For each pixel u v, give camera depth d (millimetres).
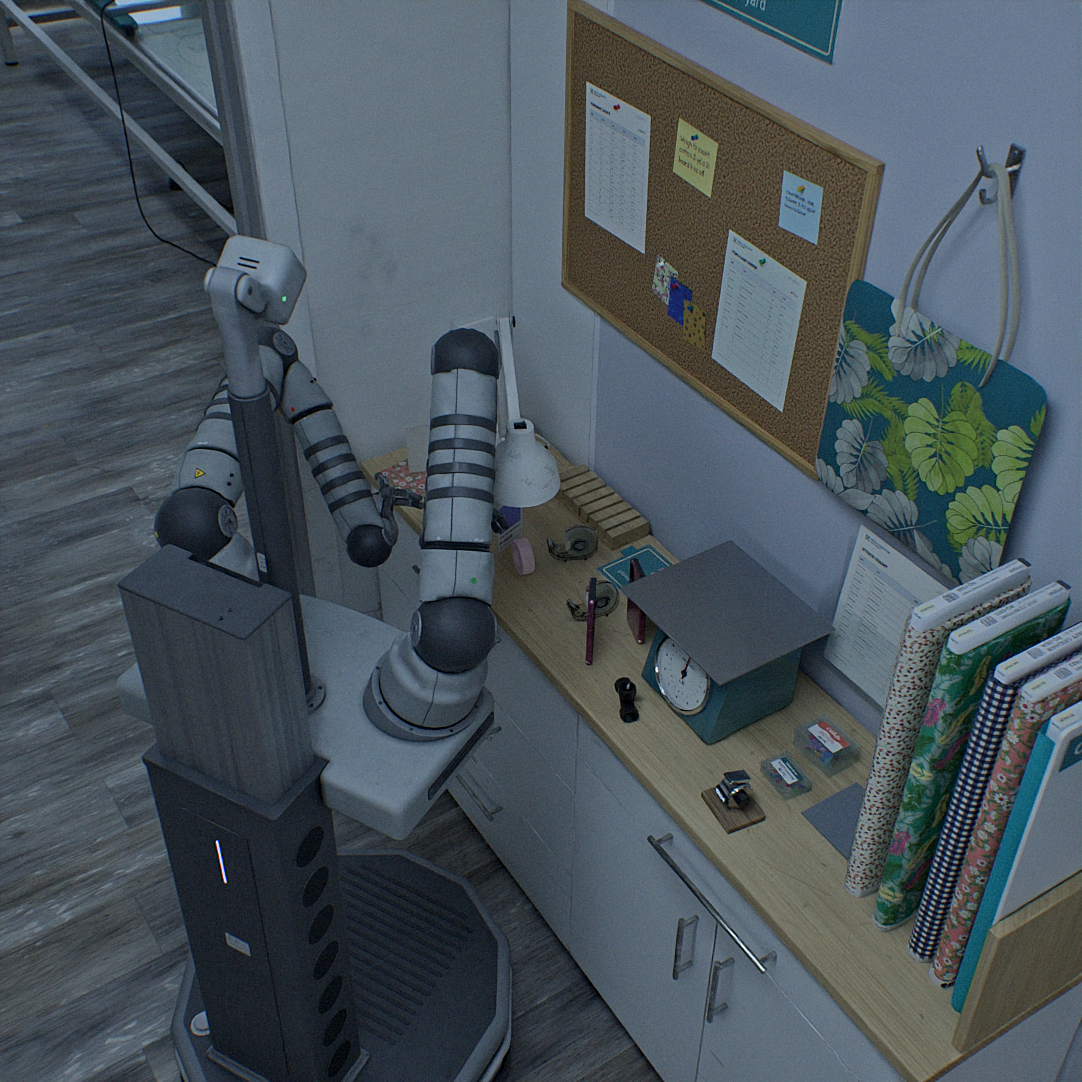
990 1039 1946
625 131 2342
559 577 2643
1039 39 1626
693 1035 2507
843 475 2100
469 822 3271
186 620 1793
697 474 2542
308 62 2389
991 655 1724
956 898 1882
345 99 2463
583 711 2387
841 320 2036
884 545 2146
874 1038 1942
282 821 1970
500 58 2592
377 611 3230
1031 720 1637
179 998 2634
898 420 1951
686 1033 2531
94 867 3170
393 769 2015
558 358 2835
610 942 2694
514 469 2236
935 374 1866
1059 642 1691
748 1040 2320
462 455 1967
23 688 3590
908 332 1885
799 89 1974
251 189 2472
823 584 2331
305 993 2232
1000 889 1782
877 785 1936
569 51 2393
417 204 2664
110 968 2977
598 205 2489
